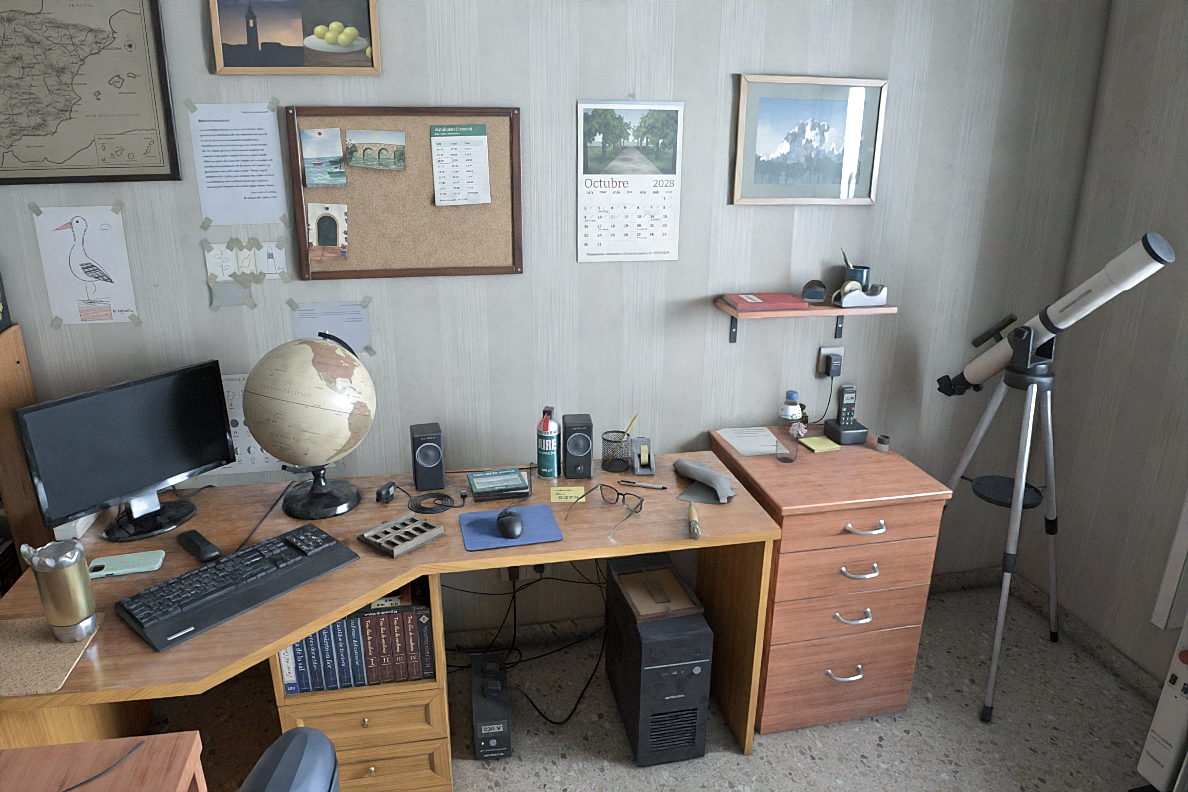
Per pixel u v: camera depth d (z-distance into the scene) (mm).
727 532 1872
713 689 2360
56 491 1665
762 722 2187
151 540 1798
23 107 1813
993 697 2347
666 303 2323
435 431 2037
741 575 2083
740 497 2053
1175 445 2204
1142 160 2253
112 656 1390
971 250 2478
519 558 1766
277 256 2055
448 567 1737
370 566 1708
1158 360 2246
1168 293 2199
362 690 1817
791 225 2326
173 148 1909
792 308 2217
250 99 1926
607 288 2272
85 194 1913
